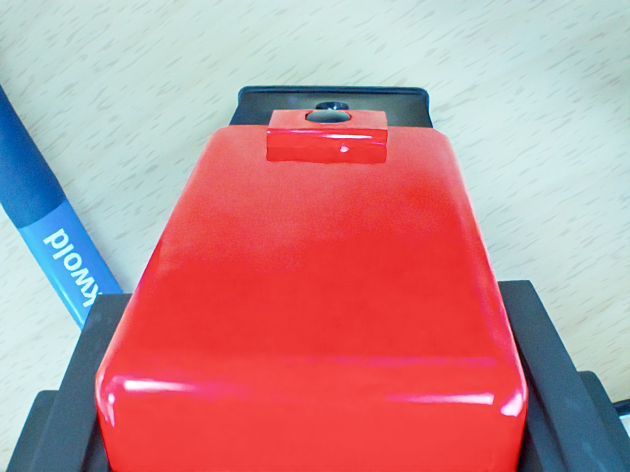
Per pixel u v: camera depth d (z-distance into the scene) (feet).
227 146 0.369
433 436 0.214
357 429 0.214
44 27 0.472
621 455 0.258
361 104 0.461
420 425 0.213
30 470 0.220
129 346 0.222
